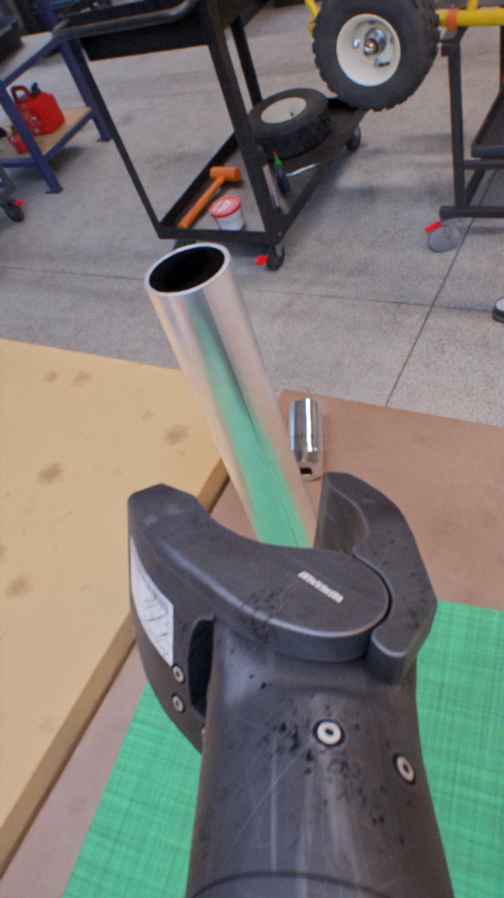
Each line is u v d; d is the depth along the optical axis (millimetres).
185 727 235
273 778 150
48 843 395
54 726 441
